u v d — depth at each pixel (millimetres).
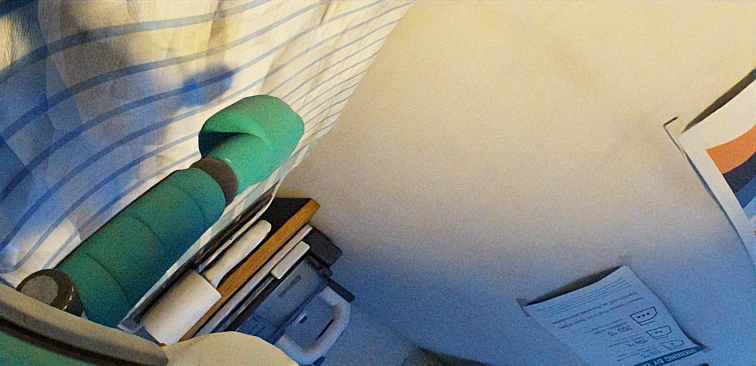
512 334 678
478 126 448
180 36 126
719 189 318
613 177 396
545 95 383
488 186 495
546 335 632
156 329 375
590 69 340
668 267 419
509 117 420
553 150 417
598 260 475
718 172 310
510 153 448
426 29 401
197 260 462
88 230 157
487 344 742
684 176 344
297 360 617
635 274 455
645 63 304
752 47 221
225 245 564
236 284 561
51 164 104
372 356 846
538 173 445
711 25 239
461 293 667
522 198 479
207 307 428
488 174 483
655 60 296
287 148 111
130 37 102
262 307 638
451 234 584
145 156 167
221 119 99
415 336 864
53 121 93
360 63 354
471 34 381
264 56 198
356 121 534
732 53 240
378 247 696
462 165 494
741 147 280
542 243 507
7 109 68
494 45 376
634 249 434
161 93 143
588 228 454
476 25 371
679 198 362
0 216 84
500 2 343
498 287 609
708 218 350
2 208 84
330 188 656
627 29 294
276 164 106
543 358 685
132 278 53
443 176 521
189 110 175
